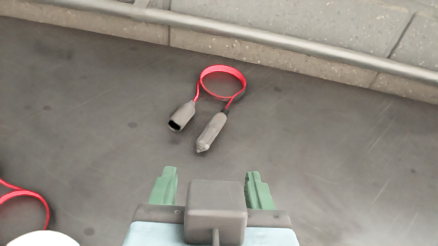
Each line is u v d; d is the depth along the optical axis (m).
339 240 0.406
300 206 0.430
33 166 0.406
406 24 0.503
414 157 0.514
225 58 0.597
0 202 0.361
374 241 0.411
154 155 0.446
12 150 0.415
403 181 0.480
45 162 0.413
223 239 0.165
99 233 0.368
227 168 0.451
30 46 0.545
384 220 0.433
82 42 0.570
